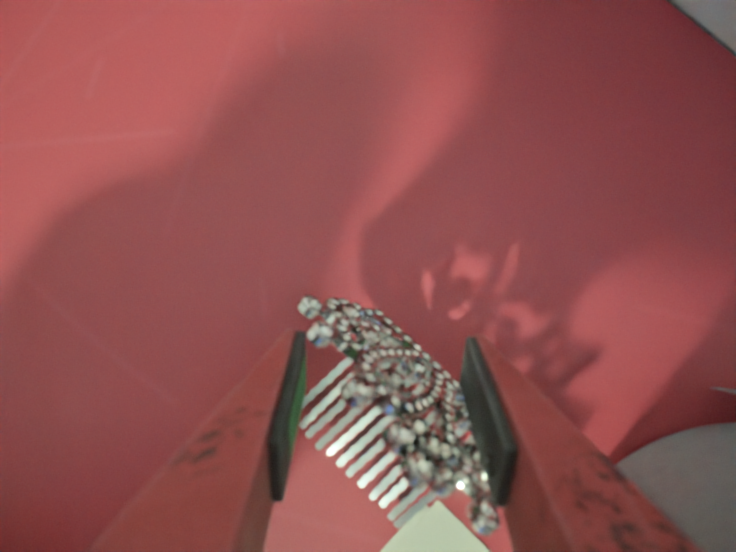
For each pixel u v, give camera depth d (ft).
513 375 0.288
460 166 0.417
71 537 0.400
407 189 0.416
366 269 0.412
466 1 0.429
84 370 0.410
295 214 0.417
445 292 0.409
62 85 0.431
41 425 0.408
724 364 0.398
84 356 0.411
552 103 0.419
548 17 0.426
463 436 0.399
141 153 0.424
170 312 0.413
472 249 0.411
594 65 0.421
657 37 0.422
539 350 0.403
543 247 0.410
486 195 0.414
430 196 0.415
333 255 0.413
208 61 0.430
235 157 0.422
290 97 0.425
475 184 0.415
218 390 0.406
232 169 0.421
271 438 0.238
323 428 0.402
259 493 0.220
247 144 0.423
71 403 0.409
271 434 0.241
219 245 0.416
